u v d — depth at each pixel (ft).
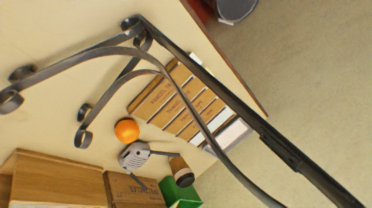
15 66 1.145
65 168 1.656
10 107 0.965
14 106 0.975
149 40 1.236
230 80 1.969
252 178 2.690
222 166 2.990
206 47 1.607
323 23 2.959
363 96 2.350
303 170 0.487
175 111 1.798
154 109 1.679
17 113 1.315
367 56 2.482
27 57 1.142
